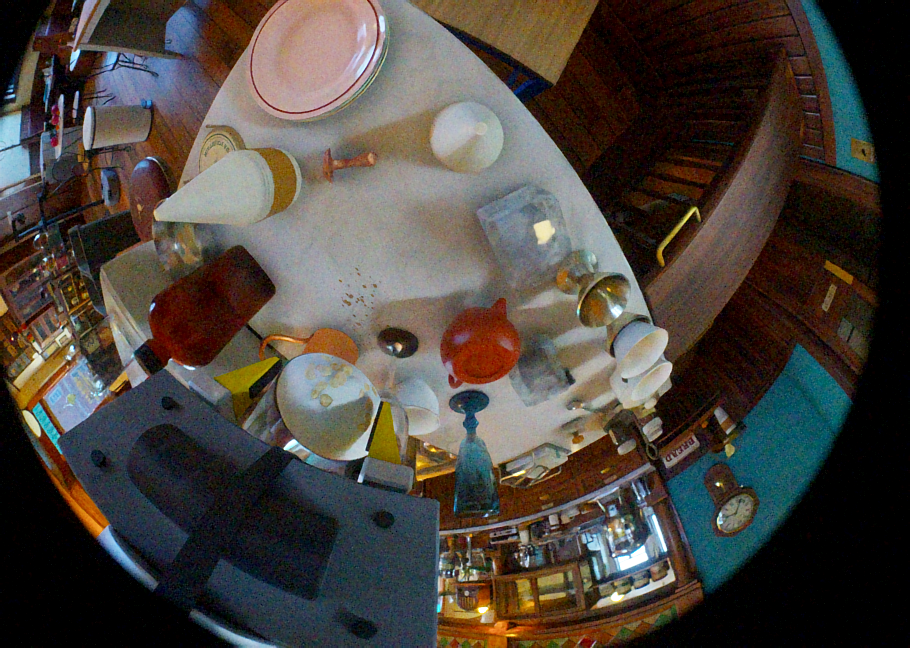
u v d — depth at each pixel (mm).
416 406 284
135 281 198
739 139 320
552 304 306
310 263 297
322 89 211
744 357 796
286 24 181
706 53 393
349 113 237
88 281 543
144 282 213
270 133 243
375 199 268
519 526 994
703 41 367
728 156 349
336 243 287
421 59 217
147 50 551
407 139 246
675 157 1028
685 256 278
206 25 807
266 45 183
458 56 215
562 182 254
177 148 1094
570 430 390
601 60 904
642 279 317
